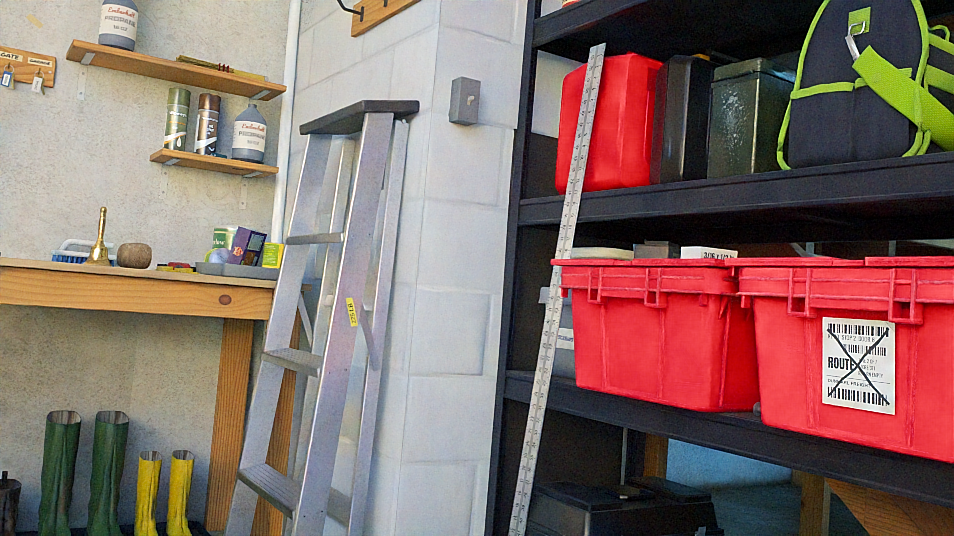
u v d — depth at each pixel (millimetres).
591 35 1969
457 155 1922
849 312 1113
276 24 2758
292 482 1965
